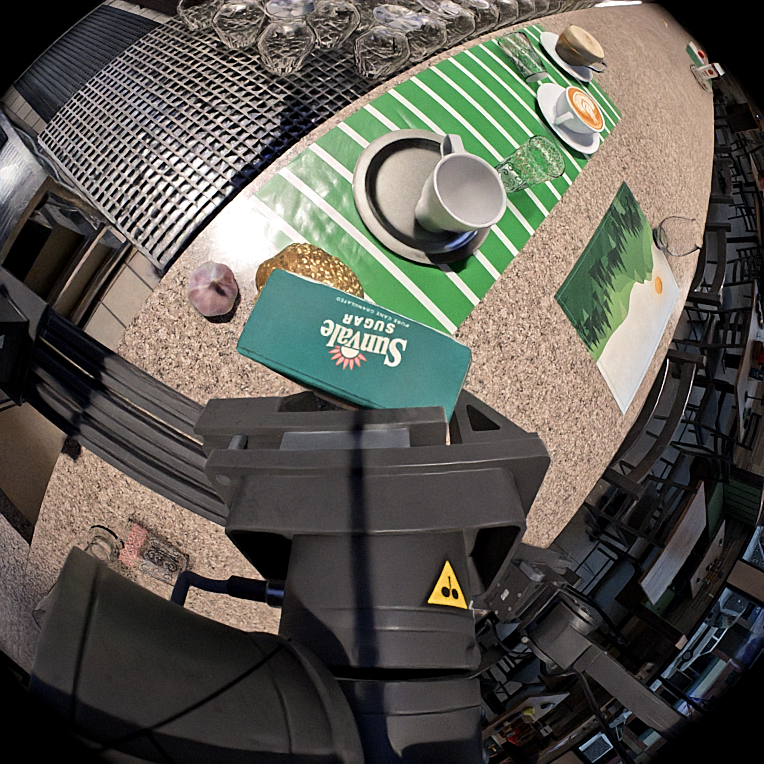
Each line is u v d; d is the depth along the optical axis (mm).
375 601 68
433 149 380
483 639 2045
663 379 781
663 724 114
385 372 132
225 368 361
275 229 352
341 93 437
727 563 2057
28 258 626
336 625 64
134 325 324
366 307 135
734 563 1950
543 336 465
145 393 317
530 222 434
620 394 534
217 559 386
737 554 1991
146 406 314
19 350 247
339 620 65
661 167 523
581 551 2165
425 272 404
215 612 395
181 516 367
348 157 358
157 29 297
